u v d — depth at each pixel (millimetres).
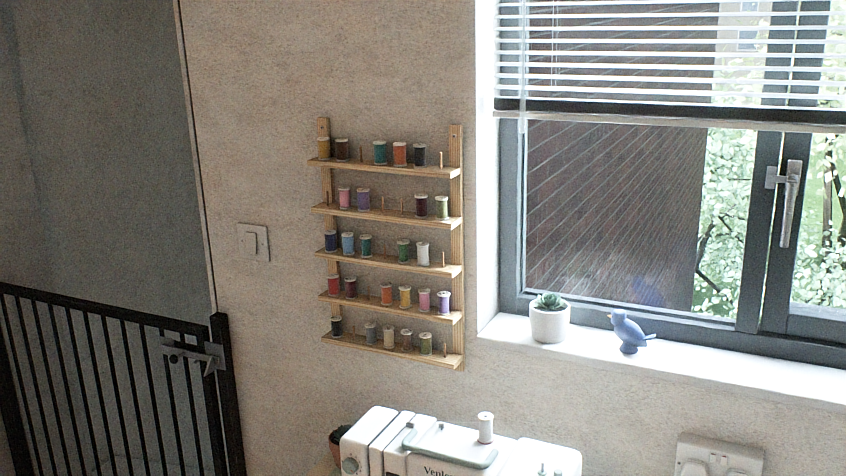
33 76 2382
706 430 1394
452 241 1498
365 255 1560
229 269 1813
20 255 2342
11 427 2398
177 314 3082
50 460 2368
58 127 2484
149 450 3030
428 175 1425
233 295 1833
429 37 1404
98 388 2143
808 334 1385
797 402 1286
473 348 1569
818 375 1343
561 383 1501
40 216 2389
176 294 3063
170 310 3043
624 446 1480
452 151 1438
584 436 1514
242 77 1624
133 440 2946
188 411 3209
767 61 1270
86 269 2651
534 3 1349
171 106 2919
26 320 2388
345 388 1762
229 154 1705
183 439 3202
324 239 1657
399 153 1450
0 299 2224
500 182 1555
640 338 1422
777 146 1302
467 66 1388
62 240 2549
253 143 1665
